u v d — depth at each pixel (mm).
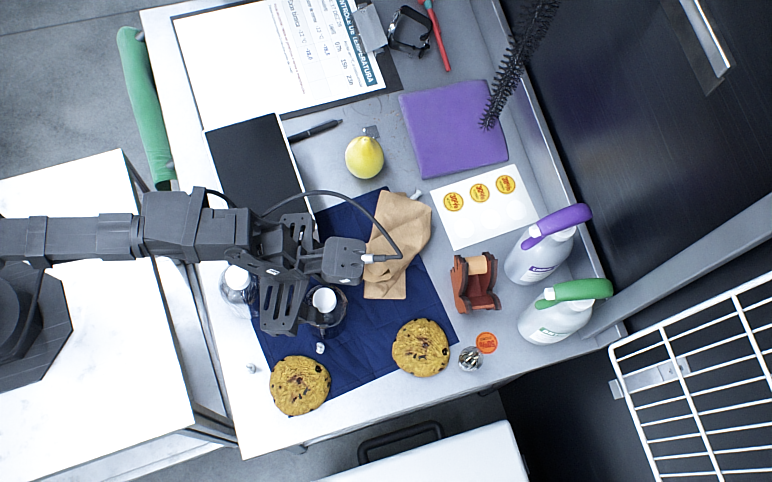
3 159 1886
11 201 1157
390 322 1058
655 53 772
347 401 1019
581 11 906
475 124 1161
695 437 904
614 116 893
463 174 1146
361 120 1154
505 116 1186
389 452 1775
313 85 1158
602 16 859
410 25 1218
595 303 1052
